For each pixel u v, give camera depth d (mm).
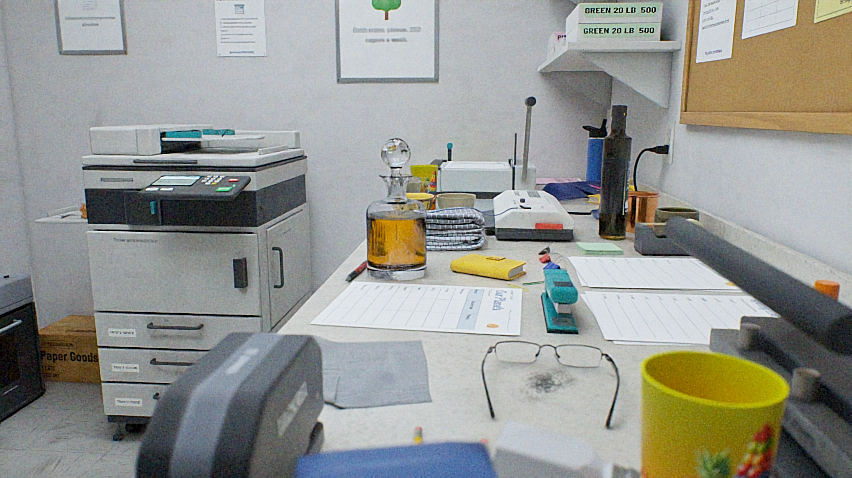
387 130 2726
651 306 919
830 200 920
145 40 2743
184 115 2791
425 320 857
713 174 1390
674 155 1678
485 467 286
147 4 2713
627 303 933
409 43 2646
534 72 2628
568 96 2634
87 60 2782
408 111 2703
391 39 2649
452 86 2667
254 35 2696
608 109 2586
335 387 648
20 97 2841
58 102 2830
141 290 2166
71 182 2897
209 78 2751
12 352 2481
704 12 1428
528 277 1087
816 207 958
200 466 357
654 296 968
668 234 615
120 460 2170
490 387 653
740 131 1248
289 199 2440
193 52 2735
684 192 1588
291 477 435
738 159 1255
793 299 369
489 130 2689
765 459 352
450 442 309
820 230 946
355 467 286
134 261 2148
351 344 770
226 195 1886
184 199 1904
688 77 1532
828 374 504
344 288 1017
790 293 376
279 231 2315
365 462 292
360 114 2723
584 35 1699
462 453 300
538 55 2613
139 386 2236
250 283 2126
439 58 2650
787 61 1034
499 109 2668
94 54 2774
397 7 2623
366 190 2784
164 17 2717
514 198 1570
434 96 2682
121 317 2192
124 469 2116
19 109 2852
